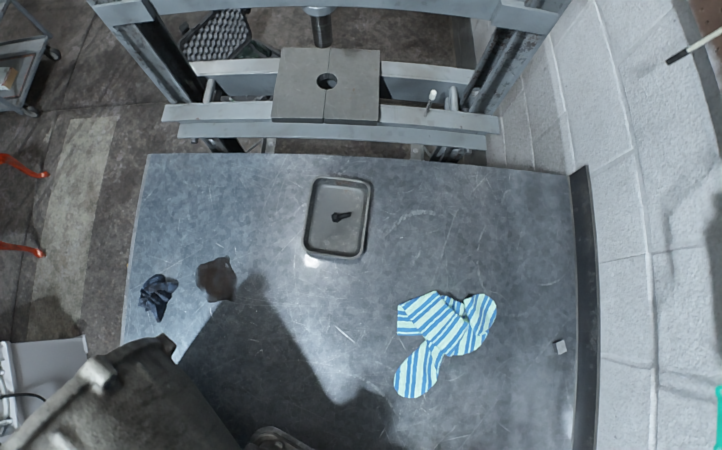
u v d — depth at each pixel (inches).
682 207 17.94
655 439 18.07
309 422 26.74
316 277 29.13
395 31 75.65
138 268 29.20
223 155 31.31
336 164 31.08
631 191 22.76
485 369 27.55
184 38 54.71
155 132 70.57
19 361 44.24
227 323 28.33
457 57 72.48
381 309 28.62
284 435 23.82
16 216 66.86
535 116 38.56
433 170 30.99
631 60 21.92
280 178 30.83
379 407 27.01
